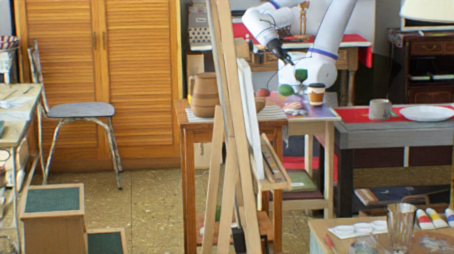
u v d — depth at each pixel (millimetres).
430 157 4541
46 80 5702
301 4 6011
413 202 4751
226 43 2816
